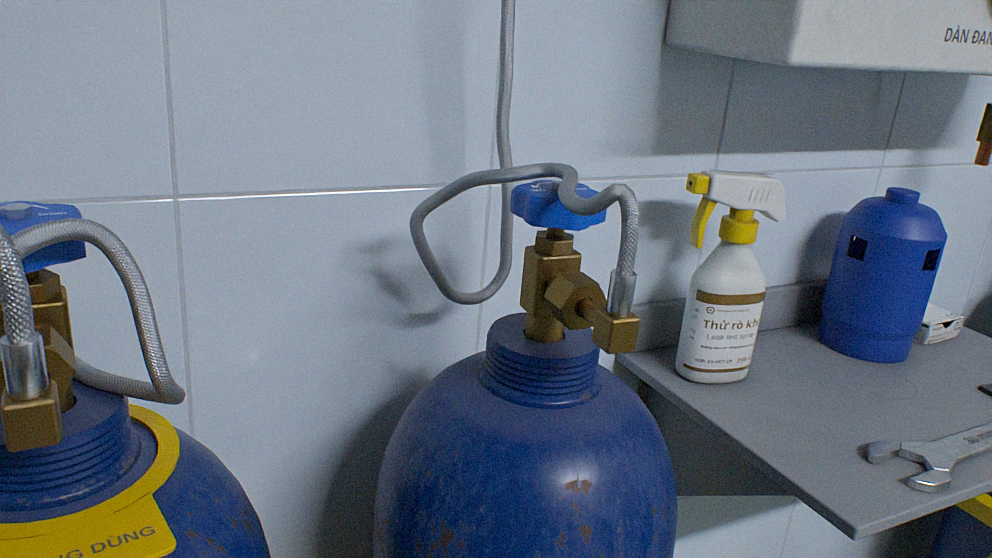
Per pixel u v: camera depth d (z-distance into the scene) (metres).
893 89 0.844
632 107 0.698
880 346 0.805
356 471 0.702
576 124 0.677
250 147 0.560
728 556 1.017
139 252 0.551
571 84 0.661
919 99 0.869
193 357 0.596
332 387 0.660
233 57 0.534
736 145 0.770
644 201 0.742
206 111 0.538
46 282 0.375
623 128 0.701
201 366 0.601
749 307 0.712
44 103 0.493
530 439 0.490
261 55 0.541
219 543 0.419
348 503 0.710
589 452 0.492
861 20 0.581
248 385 0.625
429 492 0.498
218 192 0.561
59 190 0.514
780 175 0.812
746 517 1.004
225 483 0.455
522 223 0.688
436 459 0.502
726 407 0.696
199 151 0.545
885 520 0.560
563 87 0.659
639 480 0.504
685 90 0.718
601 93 0.678
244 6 0.525
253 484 0.659
